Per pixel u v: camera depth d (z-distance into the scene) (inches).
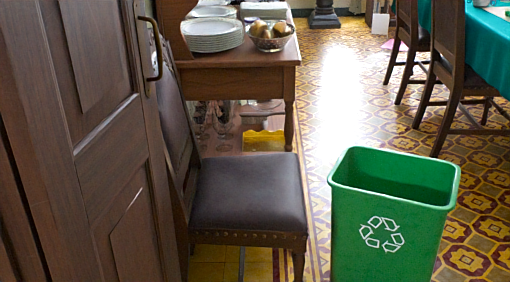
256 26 69.12
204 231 57.26
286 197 59.48
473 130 99.12
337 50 170.39
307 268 74.52
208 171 65.96
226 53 69.76
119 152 38.08
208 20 74.82
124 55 38.44
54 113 29.10
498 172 97.18
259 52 69.74
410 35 119.38
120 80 37.61
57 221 30.14
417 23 117.42
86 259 33.99
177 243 58.48
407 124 117.43
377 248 62.10
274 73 68.38
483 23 86.74
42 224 30.20
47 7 28.19
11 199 29.50
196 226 57.15
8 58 24.87
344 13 212.14
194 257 77.44
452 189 58.30
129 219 40.90
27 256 31.69
